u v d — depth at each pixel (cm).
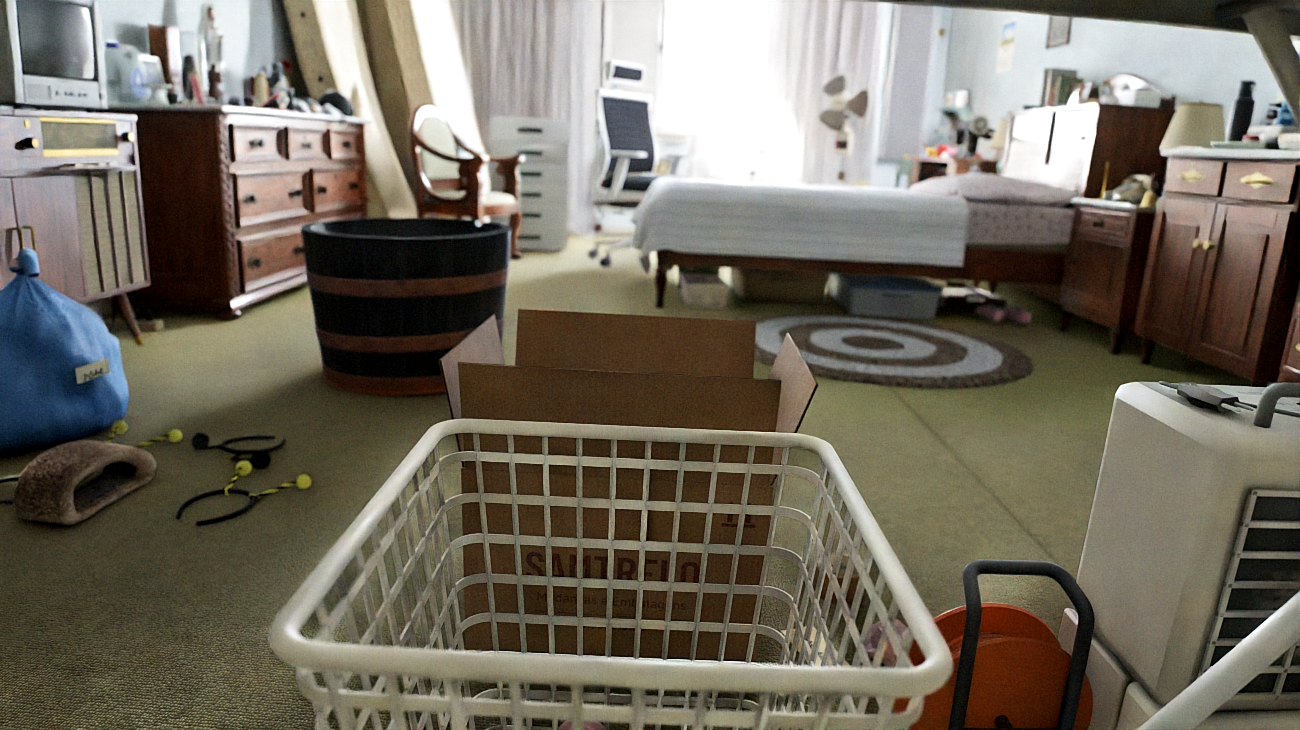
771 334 319.6
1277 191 231.2
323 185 385.7
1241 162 247.3
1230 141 278.0
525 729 88.1
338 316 217.1
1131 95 345.7
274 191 335.1
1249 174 243.3
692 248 354.5
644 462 83.9
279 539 140.4
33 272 167.3
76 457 144.7
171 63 316.7
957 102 579.0
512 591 105.9
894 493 173.3
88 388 177.0
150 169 291.4
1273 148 237.9
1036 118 401.2
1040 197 355.9
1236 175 249.3
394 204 468.5
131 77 288.3
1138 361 307.0
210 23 341.9
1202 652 70.8
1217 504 67.7
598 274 454.3
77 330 174.7
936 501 170.0
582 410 97.5
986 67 553.2
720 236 353.8
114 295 251.7
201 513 148.1
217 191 292.9
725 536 102.6
